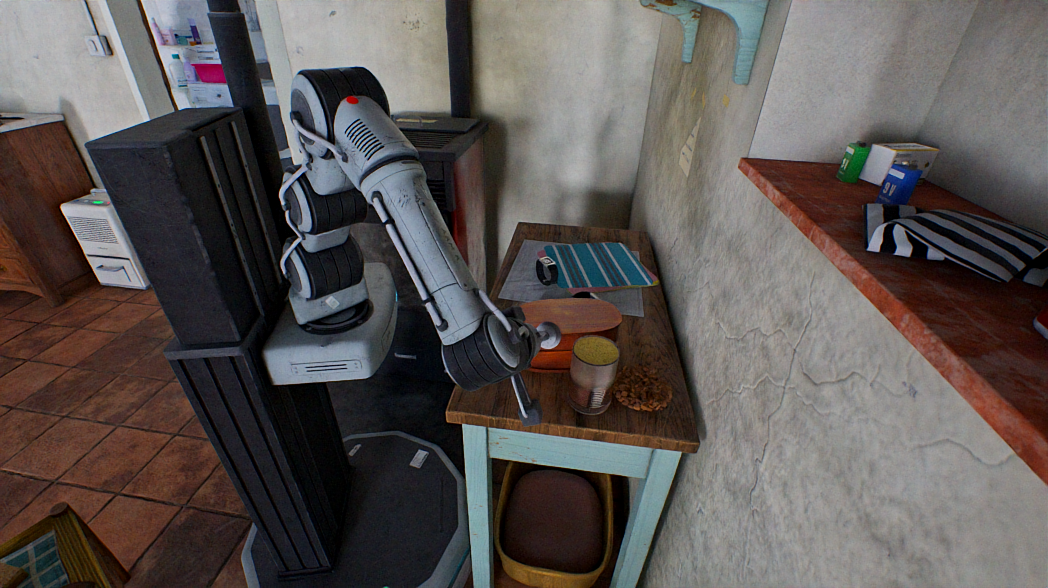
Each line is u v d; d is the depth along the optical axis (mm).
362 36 1777
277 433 765
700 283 828
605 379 687
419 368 1810
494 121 1880
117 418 1675
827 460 390
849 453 362
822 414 405
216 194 619
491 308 449
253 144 771
